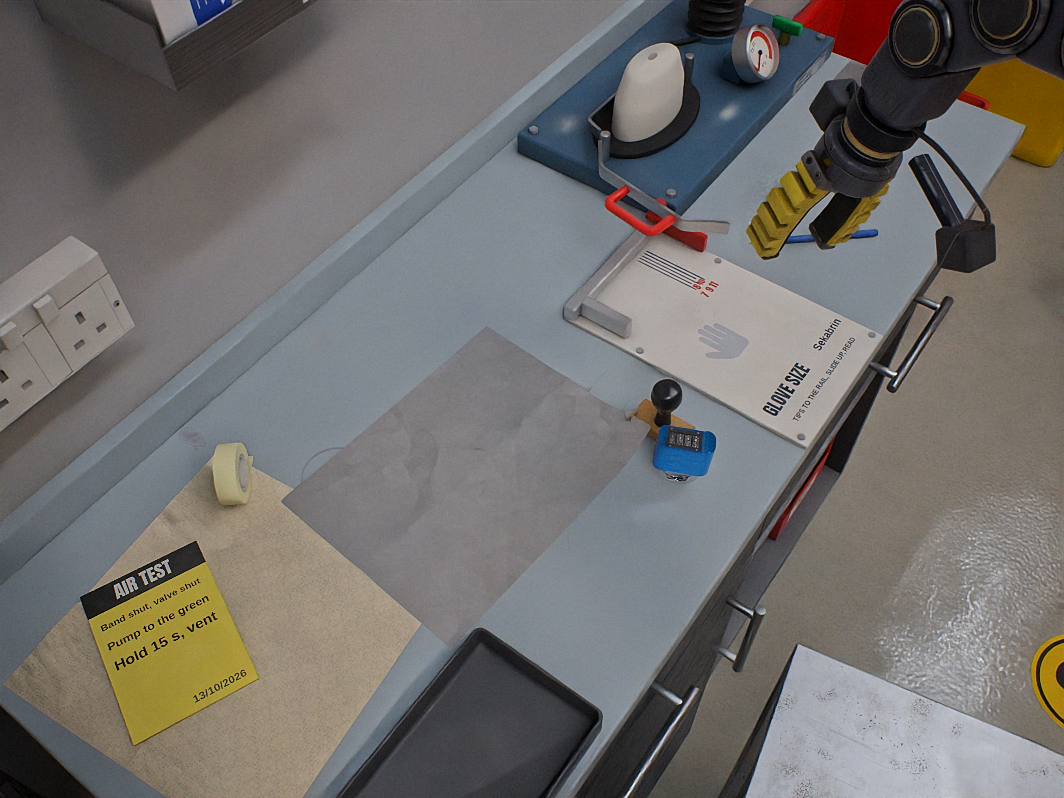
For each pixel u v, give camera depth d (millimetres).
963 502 1925
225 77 814
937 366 2130
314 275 1013
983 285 2272
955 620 1777
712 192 1141
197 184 845
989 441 2011
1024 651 1740
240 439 939
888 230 1100
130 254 821
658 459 863
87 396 858
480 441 933
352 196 1030
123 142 761
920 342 1139
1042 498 1928
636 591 839
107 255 802
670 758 1523
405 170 1086
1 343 716
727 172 1162
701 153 1137
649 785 1446
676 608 830
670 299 1033
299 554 862
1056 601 1797
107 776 751
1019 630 1764
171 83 607
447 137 1122
